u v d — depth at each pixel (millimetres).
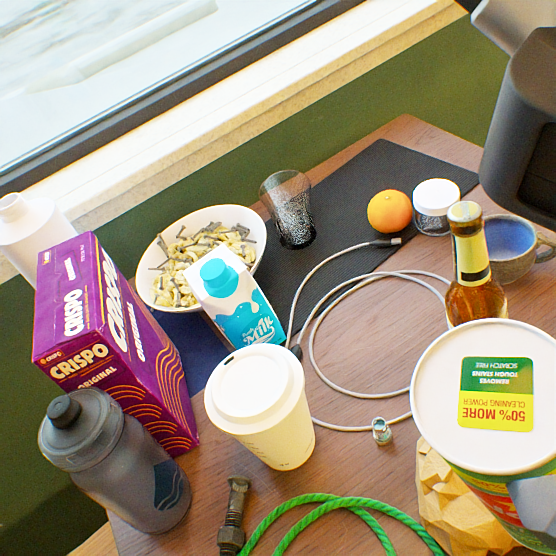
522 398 213
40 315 487
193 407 630
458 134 1155
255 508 523
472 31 1029
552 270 611
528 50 86
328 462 533
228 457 571
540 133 85
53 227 608
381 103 1015
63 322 469
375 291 670
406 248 705
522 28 89
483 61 1082
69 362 460
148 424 541
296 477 532
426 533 455
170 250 787
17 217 596
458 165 790
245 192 972
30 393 974
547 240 582
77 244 553
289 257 758
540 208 97
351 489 508
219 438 590
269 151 952
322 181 861
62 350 450
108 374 482
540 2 88
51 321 477
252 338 615
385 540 461
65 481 1129
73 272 519
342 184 839
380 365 593
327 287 695
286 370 477
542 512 146
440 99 1079
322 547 480
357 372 595
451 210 396
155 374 551
